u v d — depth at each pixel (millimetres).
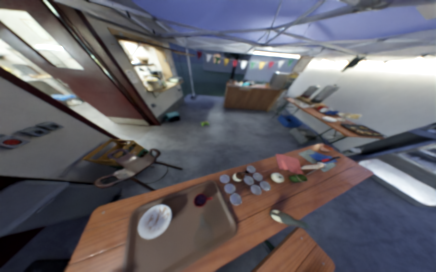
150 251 402
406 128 1256
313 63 2558
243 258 814
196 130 2232
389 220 1101
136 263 376
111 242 415
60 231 862
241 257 817
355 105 1744
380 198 1290
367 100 1610
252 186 630
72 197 737
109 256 386
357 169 824
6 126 614
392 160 1347
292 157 879
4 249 708
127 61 1339
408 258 879
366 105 1615
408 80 1276
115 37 1154
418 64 1222
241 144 1955
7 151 625
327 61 2298
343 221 1063
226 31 1491
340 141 1897
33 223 581
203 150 1754
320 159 865
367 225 1050
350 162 883
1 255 700
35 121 710
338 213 1120
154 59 2426
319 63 2486
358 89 1729
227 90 2837
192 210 520
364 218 1099
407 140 1468
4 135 600
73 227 887
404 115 1277
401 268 830
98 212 489
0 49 1981
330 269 555
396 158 1317
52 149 799
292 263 563
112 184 639
